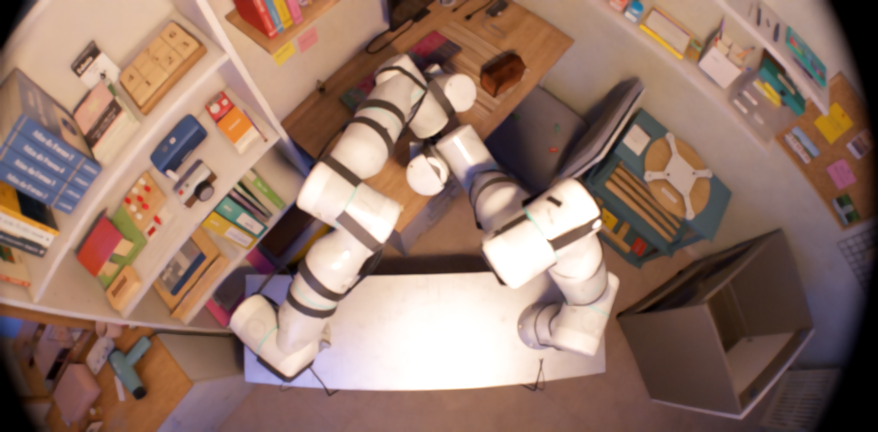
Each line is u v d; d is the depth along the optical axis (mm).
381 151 785
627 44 1332
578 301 765
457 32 1509
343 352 1211
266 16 757
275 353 809
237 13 857
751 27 699
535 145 1668
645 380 1672
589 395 1772
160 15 673
